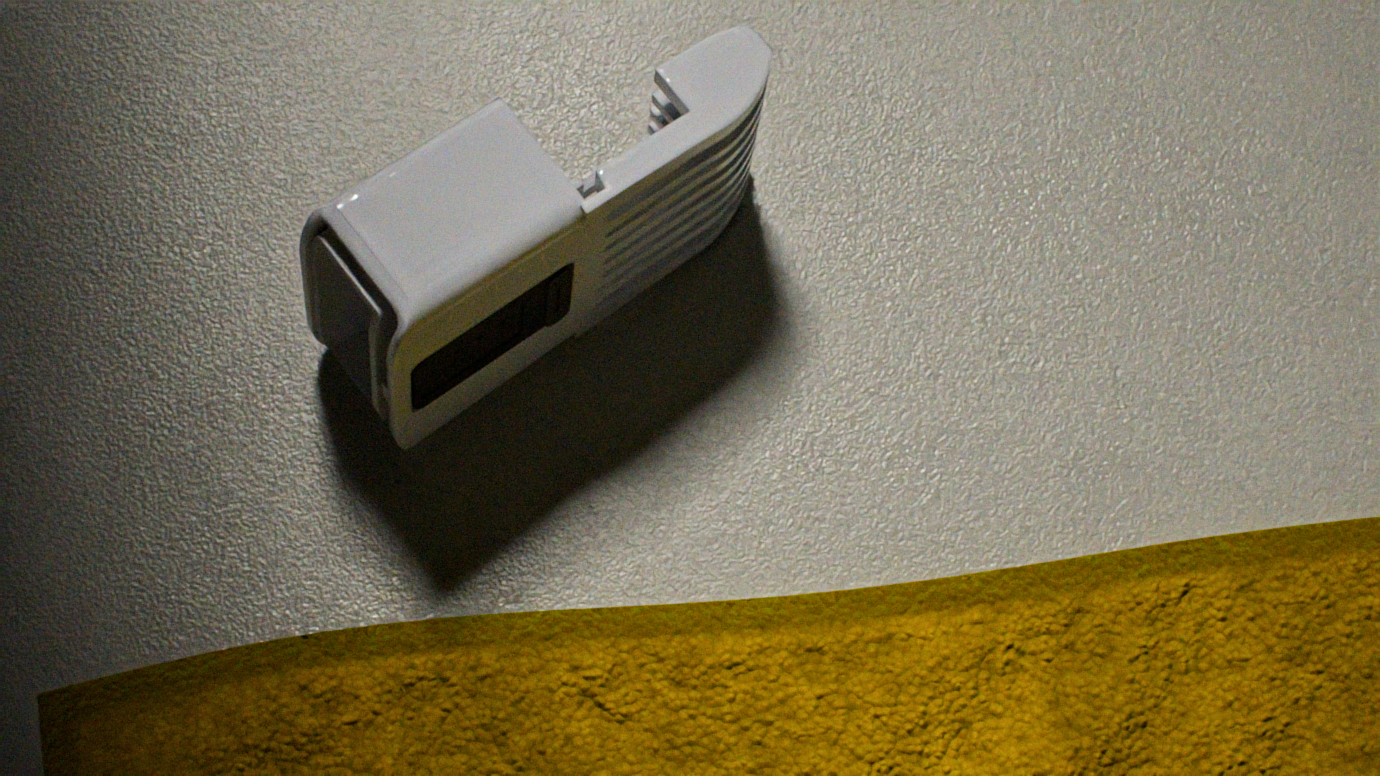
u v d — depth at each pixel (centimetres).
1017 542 51.3
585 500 51.3
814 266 52.7
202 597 50.7
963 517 51.4
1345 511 51.5
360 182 47.7
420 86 53.5
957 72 53.8
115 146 53.1
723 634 50.2
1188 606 50.5
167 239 52.6
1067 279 52.7
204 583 50.8
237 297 52.3
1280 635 50.4
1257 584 50.6
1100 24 54.1
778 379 52.0
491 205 47.6
